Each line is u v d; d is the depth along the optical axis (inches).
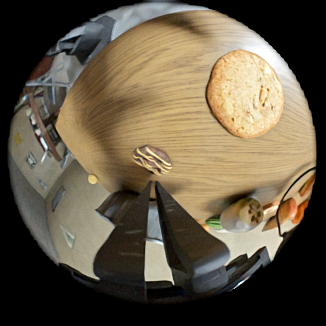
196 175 4.34
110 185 10.55
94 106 3.24
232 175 3.63
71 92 2.85
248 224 2.65
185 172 4.41
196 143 3.19
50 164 68.20
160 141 3.61
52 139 71.37
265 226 6.96
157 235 5.22
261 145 2.21
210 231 17.66
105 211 5.76
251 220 2.82
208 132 2.77
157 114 2.89
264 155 2.36
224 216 4.67
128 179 7.02
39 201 31.63
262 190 3.59
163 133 3.32
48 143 18.37
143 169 5.30
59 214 30.26
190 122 2.75
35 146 44.37
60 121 5.07
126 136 3.95
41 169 52.95
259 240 7.71
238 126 2.04
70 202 38.51
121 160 5.41
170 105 2.57
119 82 2.35
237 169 3.31
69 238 17.63
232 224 3.56
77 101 3.22
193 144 3.26
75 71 6.61
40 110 42.76
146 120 3.15
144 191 2.58
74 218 28.45
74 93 2.88
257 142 2.23
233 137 2.54
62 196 45.23
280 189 2.87
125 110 3.07
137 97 2.64
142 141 3.88
